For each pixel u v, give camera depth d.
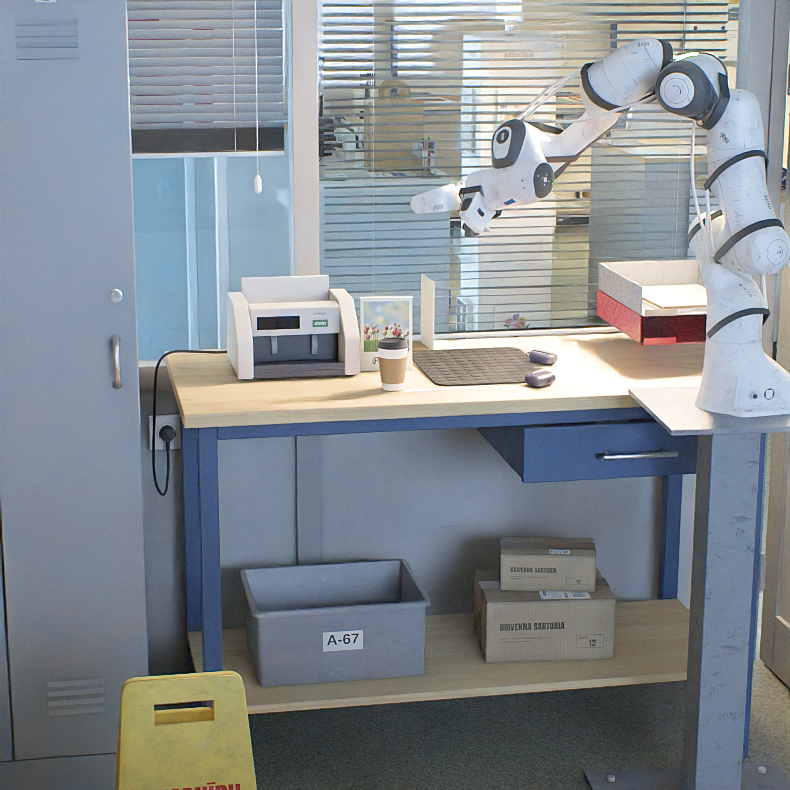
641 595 4.536
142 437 4.188
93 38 3.486
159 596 4.290
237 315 3.836
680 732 4.197
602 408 3.717
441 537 4.393
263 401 3.653
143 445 4.193
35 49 3.470
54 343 3.616
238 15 4.011
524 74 4.496
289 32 4.054
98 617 3.773
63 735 3.822
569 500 4.435
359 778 3.960
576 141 3.619
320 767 4.013
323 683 3.931
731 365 3.481
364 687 3.910
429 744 4.132
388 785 3.927
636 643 4.163
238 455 4.244
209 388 3.762
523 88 4.505
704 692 3.651
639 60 3.412
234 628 4.347
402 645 3.945
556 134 3.681
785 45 4.244
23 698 3.784
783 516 4.442
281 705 3.827
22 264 3.565
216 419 3.564
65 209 3.555
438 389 3.755
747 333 3.470
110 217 3.576
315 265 4.154
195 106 4.036
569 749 4.107
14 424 3.640
